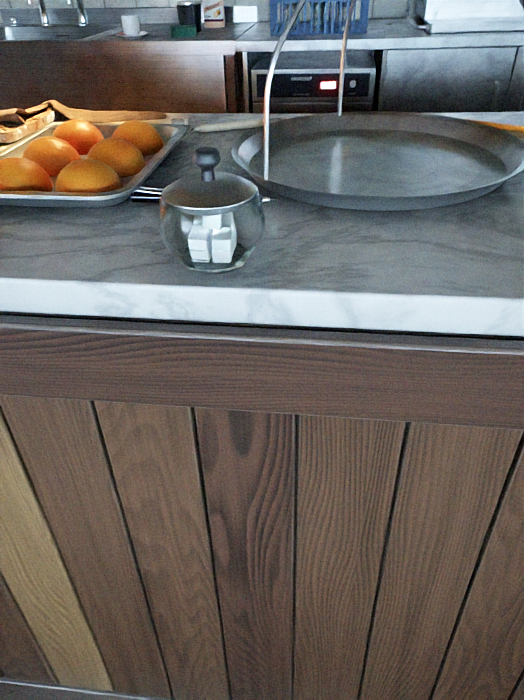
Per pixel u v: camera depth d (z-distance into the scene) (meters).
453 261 0.465
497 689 0.742
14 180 0.593
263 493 0.565
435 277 0.443
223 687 0.855
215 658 0.800
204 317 0.457
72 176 0.583
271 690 0.839
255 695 0.857
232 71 1.995
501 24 1.826
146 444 0.543
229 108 2.072
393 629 0.689
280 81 2.015
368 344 0.431
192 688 0.871
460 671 0.727
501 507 0.531
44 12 2.447
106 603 0.745
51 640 0.833
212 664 0.813
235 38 1.939
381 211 0.561
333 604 0.673
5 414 0.543
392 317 0.433
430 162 0.674
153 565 0.674
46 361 0.485
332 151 0.725
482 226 0.523
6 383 0.508
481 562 0.586
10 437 0.566
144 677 0.870
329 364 0.446
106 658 0.847
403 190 0.597
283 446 0.519
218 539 0.624
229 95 2.045
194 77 2.009
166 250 0.499
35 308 0.475
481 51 1.836
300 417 0.495
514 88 1.887
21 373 0.497
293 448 0.520
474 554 0.578
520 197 0.580
